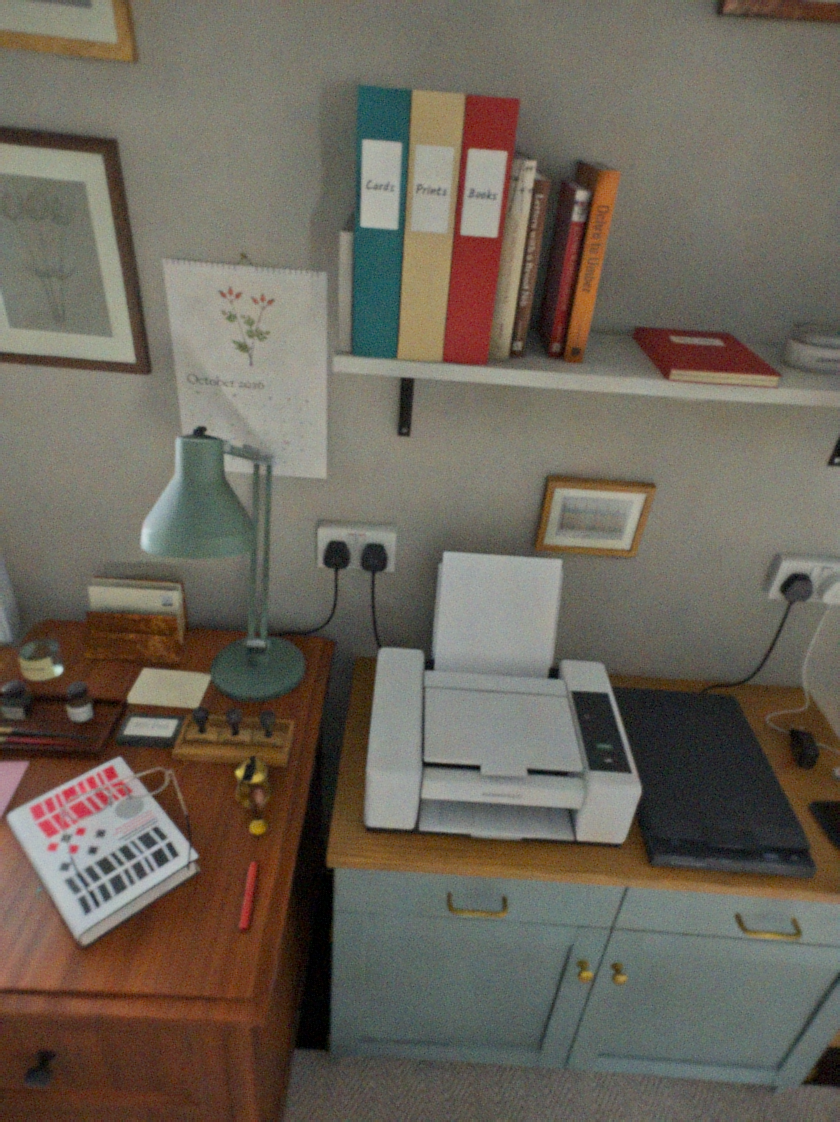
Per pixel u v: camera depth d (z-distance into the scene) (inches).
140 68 39.57
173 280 45.05
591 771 44.43
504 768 44.14
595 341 44.65
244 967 35.87
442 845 45.98
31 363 47.37
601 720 48.11
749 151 41.02
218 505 34.08
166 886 38.59
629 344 44.58
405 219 35.48
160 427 50.34
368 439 50.48
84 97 40.33
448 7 37.90
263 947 37.05
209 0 37.99
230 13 38.24
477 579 51.43
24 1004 34.28
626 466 51.19
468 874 45.19
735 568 55.52
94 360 47.19
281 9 38.10
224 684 51.18
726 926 48.22
